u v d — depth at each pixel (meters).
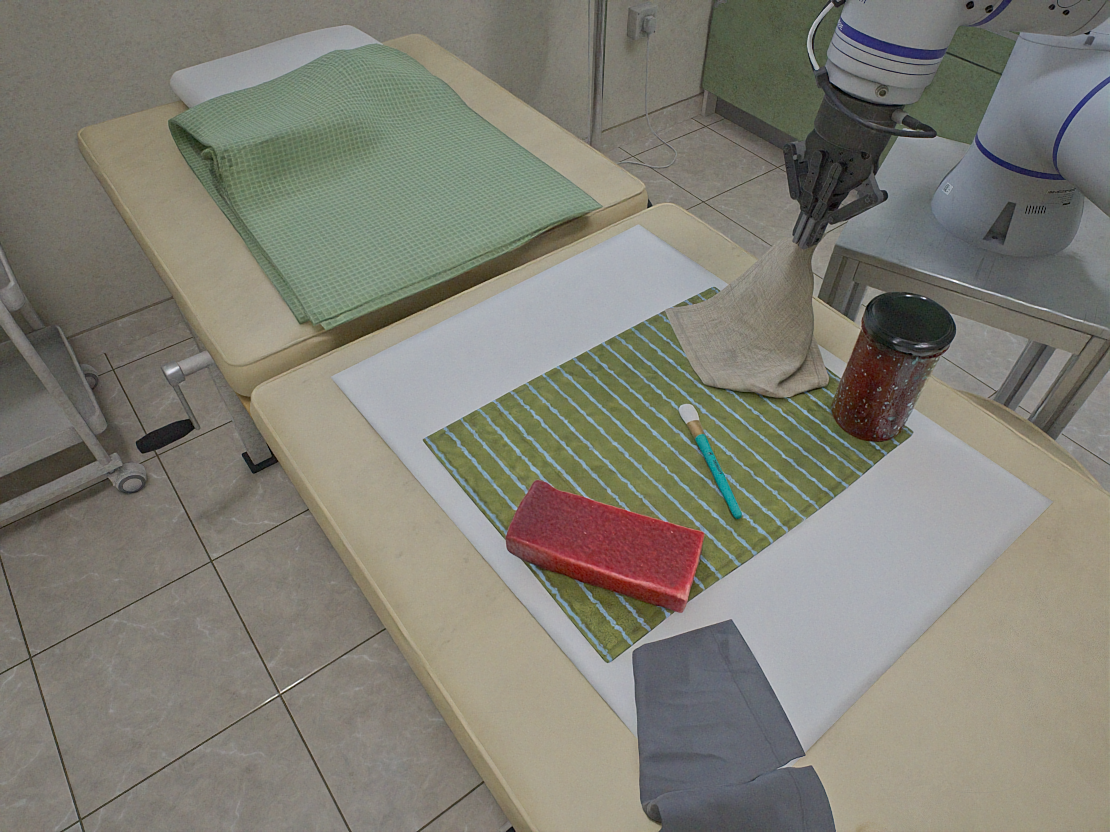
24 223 1.639
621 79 2.420
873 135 0.739
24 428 1.531
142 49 1.577
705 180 2.451
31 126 1.541
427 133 1.231
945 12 0.653
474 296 1.002
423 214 1.083
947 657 0.676
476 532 0.759
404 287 0.987
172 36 1.596
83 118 1.588
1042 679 0.663
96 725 1.312
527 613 0.703
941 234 1.124
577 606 0.701
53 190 1.635
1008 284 1.048
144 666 1.381
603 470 0.805
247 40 1.688
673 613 0.701
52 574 1.505
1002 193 1.058
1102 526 0.768
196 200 1.147
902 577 0.727
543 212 1.087
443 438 0.833
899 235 1.122
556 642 0.683
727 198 2.383
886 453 0.821
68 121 1.575
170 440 1.220
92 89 1.566
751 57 2.420
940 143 1.297
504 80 2.157
